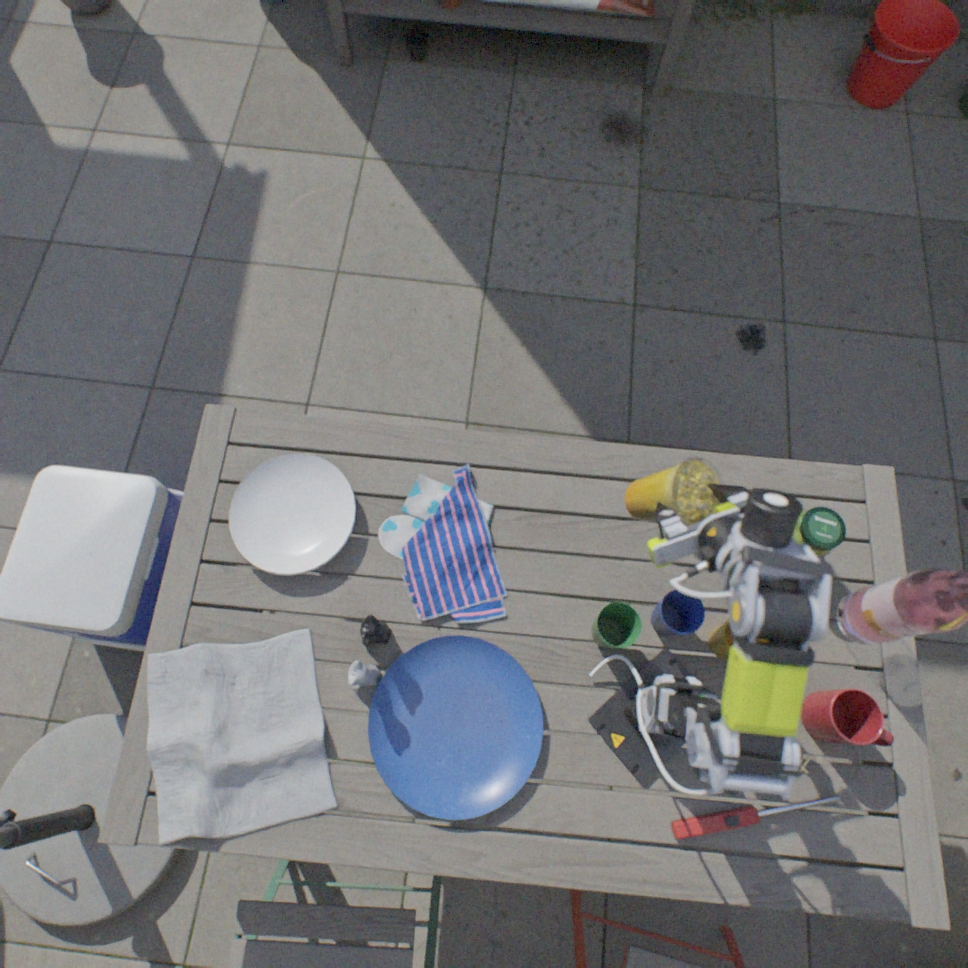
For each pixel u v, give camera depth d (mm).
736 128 2487
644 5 2319
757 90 2552
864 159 2447
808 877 1018
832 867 1023
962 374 2156
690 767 1067
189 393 2092
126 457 2018
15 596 1458
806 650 670
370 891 1651
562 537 1190
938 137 2488
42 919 1572
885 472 1240
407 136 2450
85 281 2224
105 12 2638
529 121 2484
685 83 2559
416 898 1646
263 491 1192
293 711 1083
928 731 1793
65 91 2499
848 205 2376
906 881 1021
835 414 2102
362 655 1117
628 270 2269
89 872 1594
